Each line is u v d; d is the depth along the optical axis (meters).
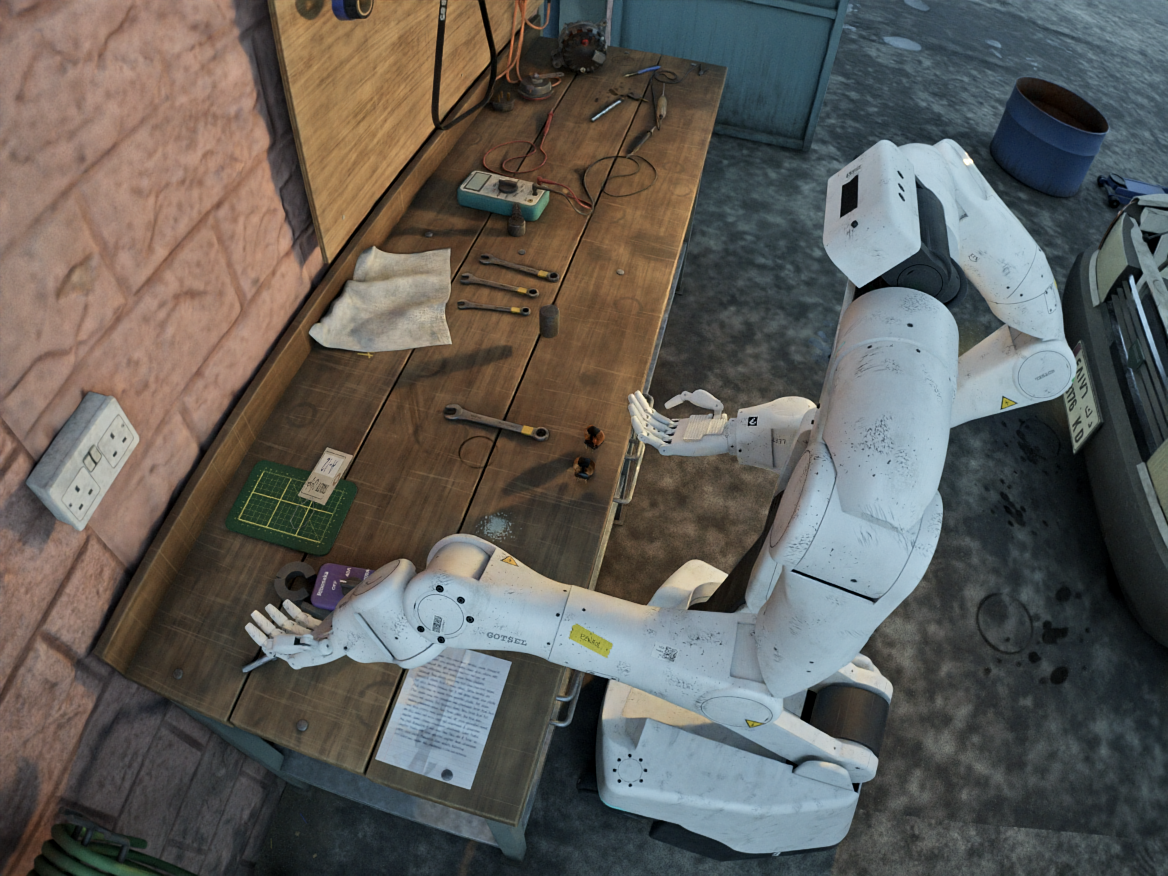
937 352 0.520
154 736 1.036
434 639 0.701
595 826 1.597
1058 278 2.986
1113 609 1.976
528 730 0.900
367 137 1.242
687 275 2.780
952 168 0.716
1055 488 2.259
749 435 1.037
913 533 0.478
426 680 0.932
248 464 1.118
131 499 0.912
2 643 0.686
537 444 1.175
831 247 0.558
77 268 0.721
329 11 0.994
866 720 1.322
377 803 1.387
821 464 0.498
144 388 0.896
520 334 1.320
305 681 0.916
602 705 1.501
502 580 0.704
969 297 2.832
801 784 1.325
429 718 0.900
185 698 0.881
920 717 1.779
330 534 1.051
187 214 0.893
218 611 0.964
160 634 0.932
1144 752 1.684
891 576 0.485
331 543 1.042
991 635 1.927
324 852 1.504
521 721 0.907
